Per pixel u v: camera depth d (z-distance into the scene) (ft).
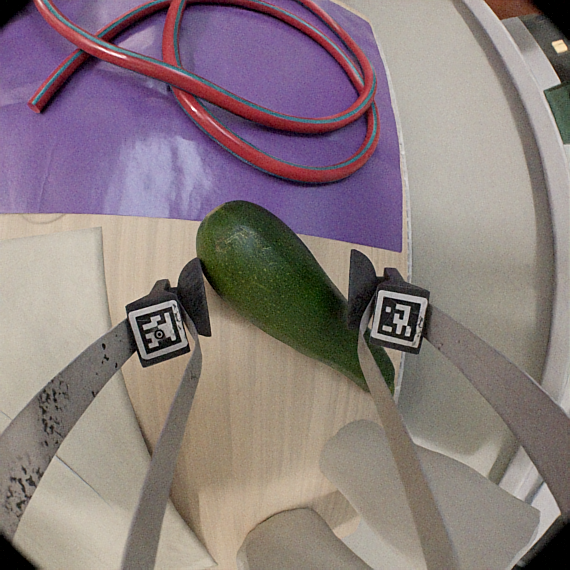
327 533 0.467
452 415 0.743
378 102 0.656
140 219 0.400
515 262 0.572
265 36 0.472
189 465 0.443
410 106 0.912
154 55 0.359
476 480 0.290
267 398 0.523
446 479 0.323
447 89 0.701
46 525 0.204
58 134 0.299
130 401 0.392
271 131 0.499
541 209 0.464
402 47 0.846
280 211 0.518
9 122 0.230
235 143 0.425
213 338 0.468
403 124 0.975
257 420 0.513
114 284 0.384
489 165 0.622
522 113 0.438
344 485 0.481
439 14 0.557
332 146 0.574
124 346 0.221
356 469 0.478
